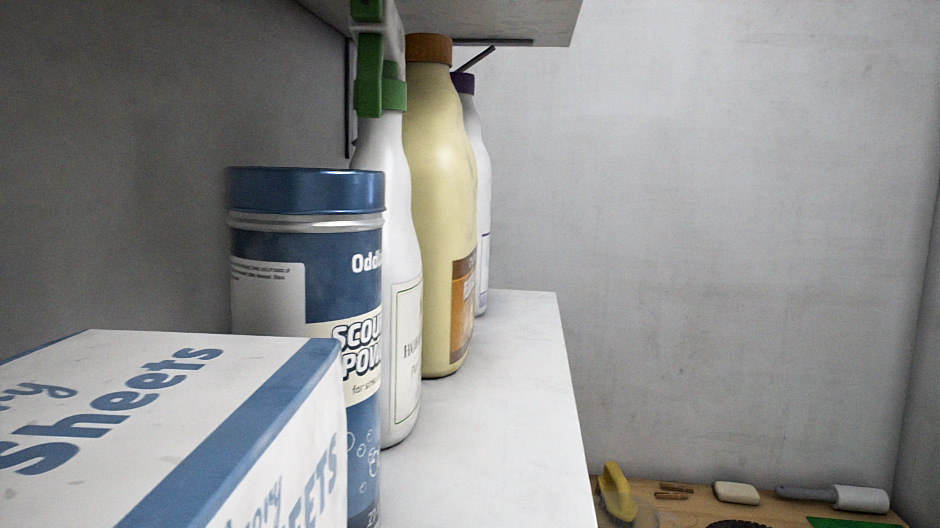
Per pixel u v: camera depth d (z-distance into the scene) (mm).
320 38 694
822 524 1215
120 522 95
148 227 399
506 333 625
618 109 1270
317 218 232
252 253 235
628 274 1319
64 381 153
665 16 1232
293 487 145
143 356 175
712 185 1271
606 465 1284
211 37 464
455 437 380
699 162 1267
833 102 1219
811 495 1278
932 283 1222
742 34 1220
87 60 338
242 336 198
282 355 180
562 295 1343
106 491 103
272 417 136
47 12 309
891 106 1208
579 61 1265
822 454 1328
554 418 414
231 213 244
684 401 1346
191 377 159
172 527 94
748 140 1249
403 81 365
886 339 1276
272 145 581
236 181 233
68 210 329
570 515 298
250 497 119
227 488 108
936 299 1208
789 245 1270
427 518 291
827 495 1275
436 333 472
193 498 102
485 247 679
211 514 102
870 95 1209
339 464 195
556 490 321
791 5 1202
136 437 124
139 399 143
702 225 1285
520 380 487
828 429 1318
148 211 398
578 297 1339
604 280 1327
